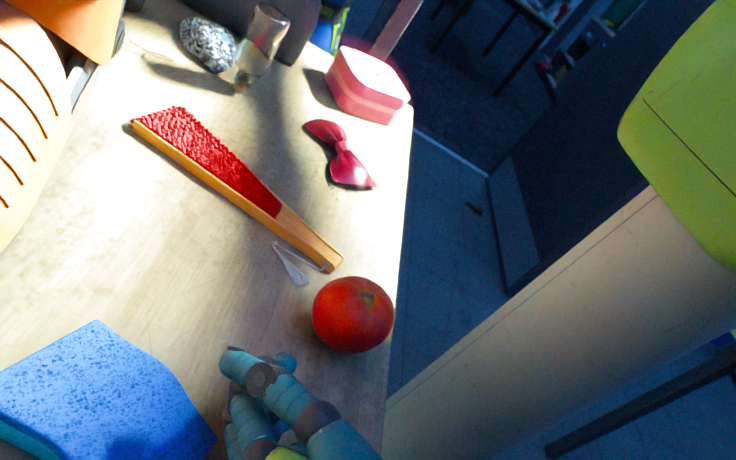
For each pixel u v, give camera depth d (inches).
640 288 17.10
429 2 222.70
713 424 97.94
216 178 16.98
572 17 292.26
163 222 15.03
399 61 142.84
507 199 102.94
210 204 16.63
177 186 16.35
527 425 21.76
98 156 15.37
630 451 76.72
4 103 9.37
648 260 16.87
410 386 26.93
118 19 11.79
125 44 20.06
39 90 9.98
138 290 13.06
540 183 94.30
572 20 293.29
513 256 90.57
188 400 10.76
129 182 15.35
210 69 22.23
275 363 11.00
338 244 18.91
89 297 12.21
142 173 15.89
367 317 14.04
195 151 17.25
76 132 15.53
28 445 9.24
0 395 8.98
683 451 85.14
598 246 18.75
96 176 14.81
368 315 14.09
